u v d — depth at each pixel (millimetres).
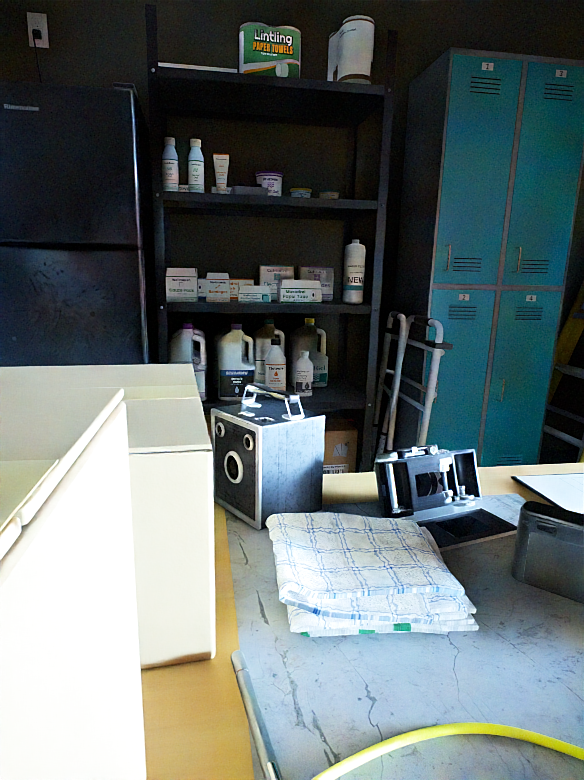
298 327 2398
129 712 186
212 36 2056
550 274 2134
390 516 523
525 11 2231
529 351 2203
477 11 2198
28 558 89
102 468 147
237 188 1801
